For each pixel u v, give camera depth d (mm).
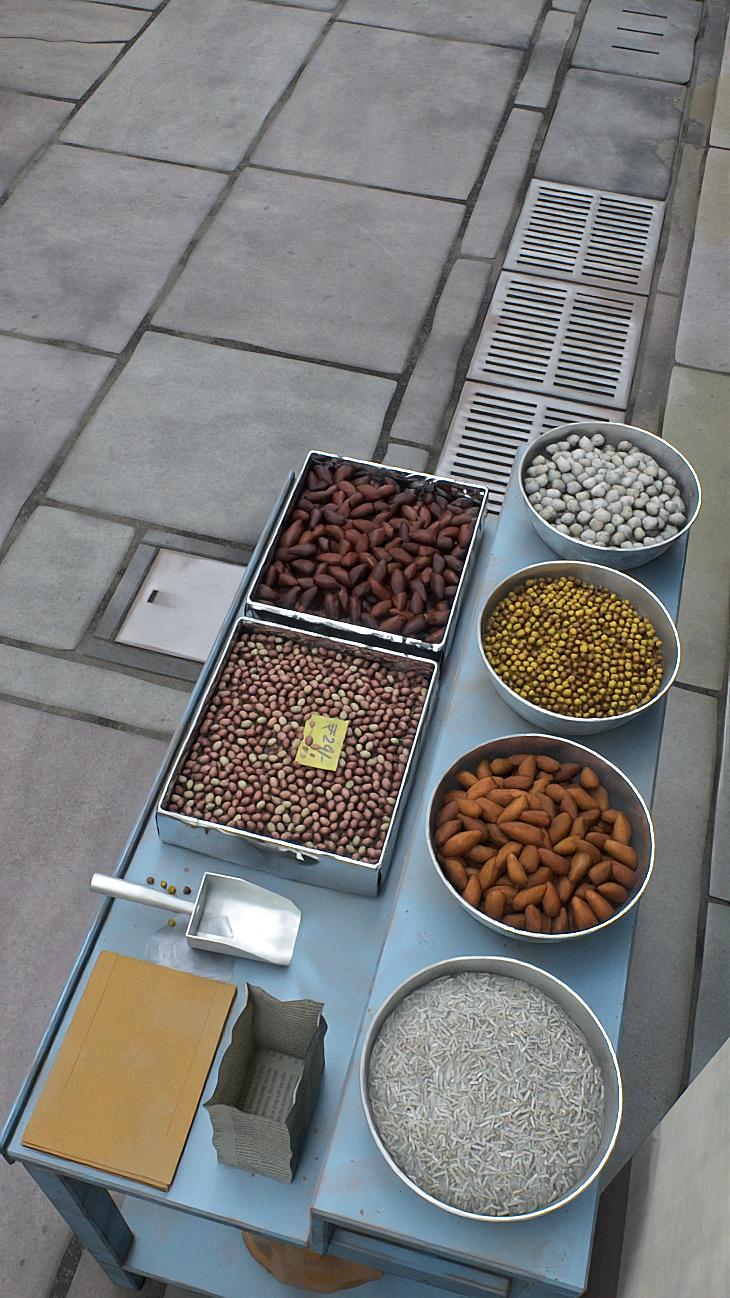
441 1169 888
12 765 2087
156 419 2644
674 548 1362
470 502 1528
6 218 3097
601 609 1224
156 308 2892
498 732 1200
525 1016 961
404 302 2928
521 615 1219
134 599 2331
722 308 2954
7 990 1840
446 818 1071
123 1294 1589
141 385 2713
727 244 3124
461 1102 912
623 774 1089
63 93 3499
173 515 2467
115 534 2429
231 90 3534
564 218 3173
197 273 2976
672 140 3435
